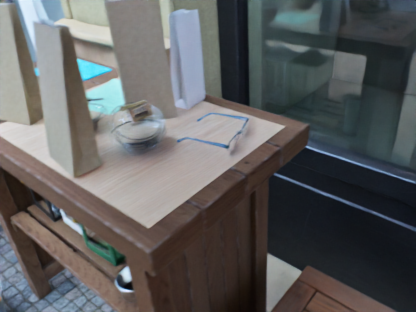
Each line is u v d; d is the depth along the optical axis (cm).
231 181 76.3
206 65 142.6
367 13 254.9
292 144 90.1
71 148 77.4
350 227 141.5
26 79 100.8
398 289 139.6
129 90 94.4
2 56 96.8
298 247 164.6
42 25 72.1
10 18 91.9
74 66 73.1
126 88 94.0
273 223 168.3
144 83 95.1
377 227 133.7
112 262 121.6
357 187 132.8
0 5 91.4
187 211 69.4
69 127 75.6
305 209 152.2
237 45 138.7
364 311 90.8
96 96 115.0
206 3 132.9
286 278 169.1
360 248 142.8
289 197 155.0
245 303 124.4
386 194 125.7
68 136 76.6
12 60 96.0
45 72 76.5
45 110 81.8
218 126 95.6
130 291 106.3
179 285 91.4
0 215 142.3
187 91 102.4
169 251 65.7
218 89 152.3
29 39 288.0
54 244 131.2
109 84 122.5
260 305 130.0
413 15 238.0
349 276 153.8
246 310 126.7
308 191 147.0
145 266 64.9
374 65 266.9
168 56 123.6
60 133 79.0
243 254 112.5
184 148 87.7
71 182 79.2
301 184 148.2
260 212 108.6
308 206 150.4
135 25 90.1
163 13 124.1
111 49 146.1
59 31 68.2
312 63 258.9
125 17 88.8
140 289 82.5
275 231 169.8
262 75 216.4
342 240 146.8
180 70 101.7
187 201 72.5
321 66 270.9
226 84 150.3
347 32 269.0
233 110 102.6
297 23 228.4
